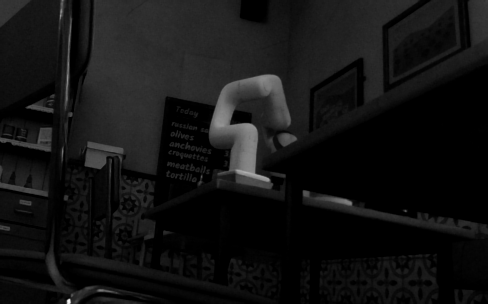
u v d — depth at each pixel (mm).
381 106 734
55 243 579
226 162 3489
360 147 835
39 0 769
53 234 581
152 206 3388
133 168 3455
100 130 3517
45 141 3296
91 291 560
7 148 3388
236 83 1877
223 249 1325
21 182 3346
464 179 935
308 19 3589
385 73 2616
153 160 3482
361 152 830
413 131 718
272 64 3764
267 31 3843
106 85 3619
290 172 1055
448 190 1010
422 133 700
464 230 1363
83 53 632
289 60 3753
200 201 1523
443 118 667
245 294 669
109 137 3507
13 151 3403
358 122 787
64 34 638
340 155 888
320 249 1926
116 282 581
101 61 3671
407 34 2527
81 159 3447
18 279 791
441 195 1048
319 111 3189
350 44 3017
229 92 1885
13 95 796
